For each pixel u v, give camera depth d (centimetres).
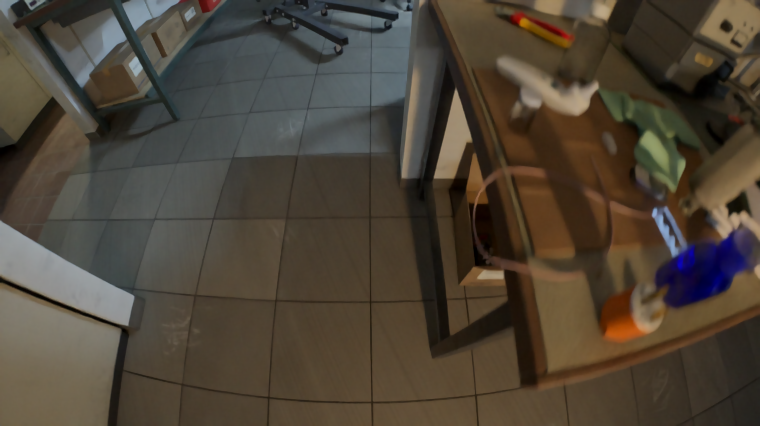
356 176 127.2
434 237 96.4
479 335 47.2
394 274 105.4
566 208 27.6
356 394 84.1
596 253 25.5
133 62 123.9
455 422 79.6
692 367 81.3
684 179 31.0
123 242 107.2
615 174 30.5
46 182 125.0
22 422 35.5
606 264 24.9
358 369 88.3
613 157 32.0
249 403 80.3
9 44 109.9
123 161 132.2
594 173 30.3
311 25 177.8
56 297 53.8
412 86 80.7
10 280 41.2
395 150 135.4
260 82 164.0
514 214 27.6
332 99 154.2
